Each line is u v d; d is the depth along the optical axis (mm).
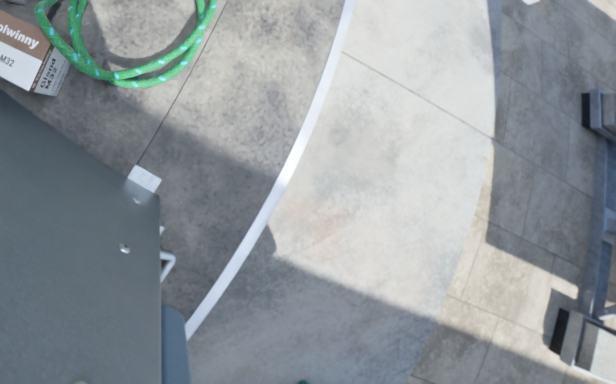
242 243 300
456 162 875
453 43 1079
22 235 122
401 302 697
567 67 873
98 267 127
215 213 321
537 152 775
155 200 308
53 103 397
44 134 328
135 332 87
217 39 406
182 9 428
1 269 90
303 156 1030
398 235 820
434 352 567
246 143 350
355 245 846
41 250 118
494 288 605
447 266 708
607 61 808
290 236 914
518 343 472
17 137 262
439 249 748
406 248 789
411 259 764
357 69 1125
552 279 532
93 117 385
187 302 278
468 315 592
